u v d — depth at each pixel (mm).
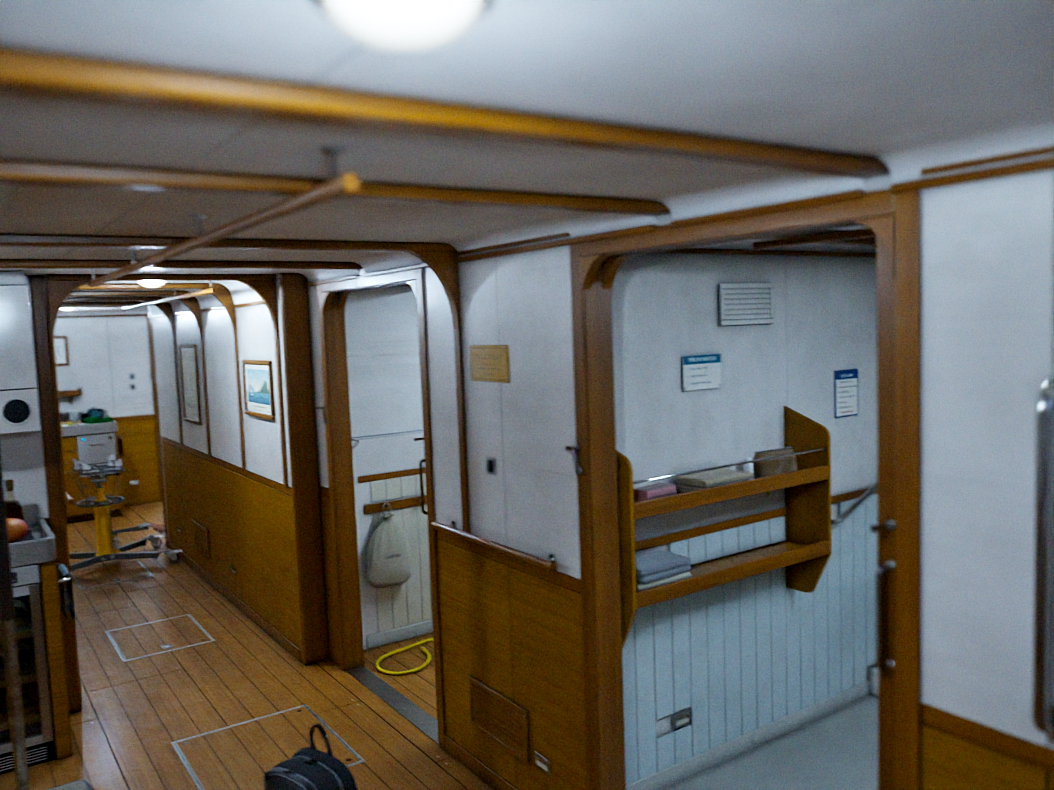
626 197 2156
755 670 3499
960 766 1724
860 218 1807
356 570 4493
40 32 846
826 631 3751
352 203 2079
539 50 965
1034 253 1534
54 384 3937
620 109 1250
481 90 1121
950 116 1375
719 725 3393
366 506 4715
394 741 3691
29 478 3942
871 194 1778
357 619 4509
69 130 1246
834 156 1637
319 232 2662
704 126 1383
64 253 2994
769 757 3429
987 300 1609
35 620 3563
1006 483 1606
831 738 3562
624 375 3051
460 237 2978
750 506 3456
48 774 3515
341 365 4394
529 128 1245
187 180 1581
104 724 3955
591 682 2706
